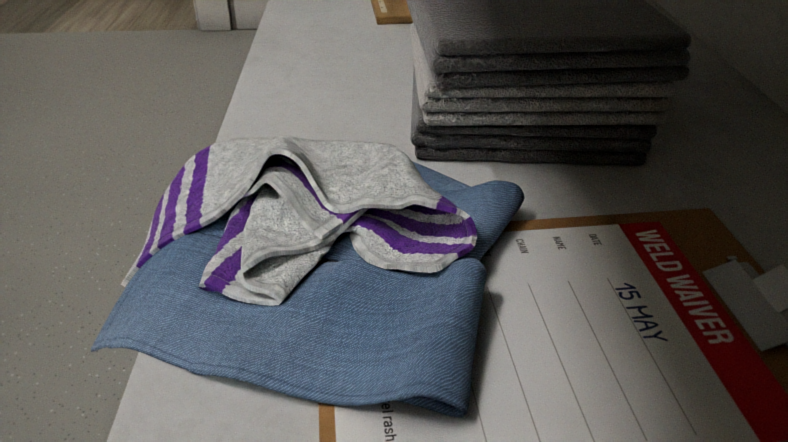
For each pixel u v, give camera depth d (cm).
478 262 41.0
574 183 55.4
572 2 57.5
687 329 40.9
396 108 66.8
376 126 63.5
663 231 49.3
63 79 115.8
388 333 38.9
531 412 35.6
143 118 103.5
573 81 52.3
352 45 81.1
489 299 43.0
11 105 107.2
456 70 50.7
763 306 41.5
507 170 57.1
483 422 35.1
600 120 54.9
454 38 49.8
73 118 103.4
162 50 127.2
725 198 53.8
